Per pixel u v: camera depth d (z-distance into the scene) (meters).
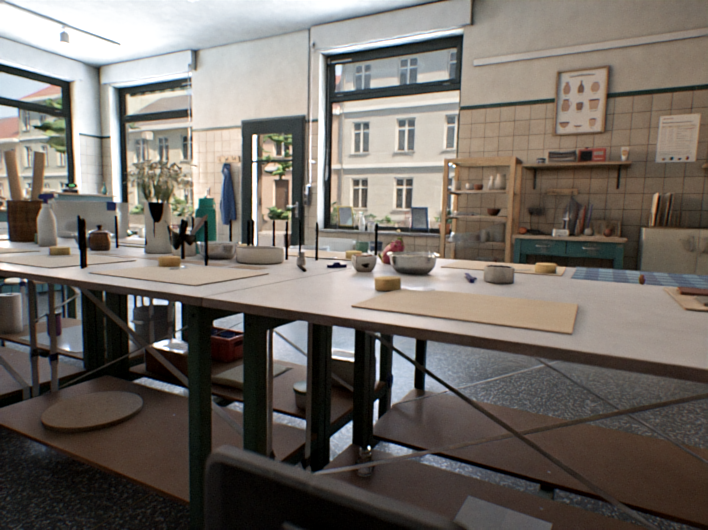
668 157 4.361
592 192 4.673
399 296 1.047
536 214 4.881
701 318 0.912
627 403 2.499
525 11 4.819
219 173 6.924
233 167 6.791
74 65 7.525
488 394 2.569
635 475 1.395
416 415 1.765
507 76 4.950
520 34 4.858
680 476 1.398
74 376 2.132
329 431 1.674
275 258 1.665
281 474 0.441
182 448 1.481
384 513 0.390
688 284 1.396
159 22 5.940
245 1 5.276
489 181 5.126
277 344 3.433
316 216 6.203
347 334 3.766
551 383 2.768
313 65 6.028
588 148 4.657
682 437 2.126
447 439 1.582
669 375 0.619
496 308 0.937
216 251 1.742
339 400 1.888
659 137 4.380
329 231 6.094
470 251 5.288
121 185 8.205
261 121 6.455
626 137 4.501
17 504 1.536
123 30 6.245
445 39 5.387
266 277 1.326
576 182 4.732
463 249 5.323
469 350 3.403
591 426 1.714
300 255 1.535
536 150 4.879
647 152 4.434
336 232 6.046
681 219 4.057
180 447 1.487
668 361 0.626
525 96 4.885
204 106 6.947
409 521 0.381
